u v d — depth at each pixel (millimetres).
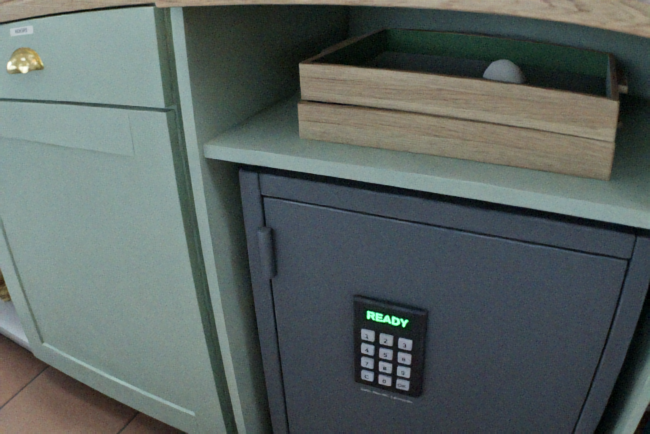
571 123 539
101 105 776
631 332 565
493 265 612
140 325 967
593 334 591
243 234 809
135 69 709
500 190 548
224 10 675
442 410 739
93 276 969
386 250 665
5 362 1342
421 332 683
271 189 696
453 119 594
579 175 559
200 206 719
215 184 726
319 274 725
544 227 565
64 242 968
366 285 700
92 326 1051
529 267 594
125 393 1100
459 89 581
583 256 560
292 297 763
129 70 714
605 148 534
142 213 833
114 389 1116
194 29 630
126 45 698
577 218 560
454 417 736
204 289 863
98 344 1072
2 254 1100
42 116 836
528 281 601
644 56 805
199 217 728
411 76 600
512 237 586
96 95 760
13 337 1319
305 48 884
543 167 573
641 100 819
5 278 1143
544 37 875
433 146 617
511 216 577
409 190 635
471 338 667
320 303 746
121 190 832
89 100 771
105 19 695
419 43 843
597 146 537
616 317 568
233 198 770
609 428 692
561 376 633
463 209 598
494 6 446
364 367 750
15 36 791
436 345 694
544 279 591
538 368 643
